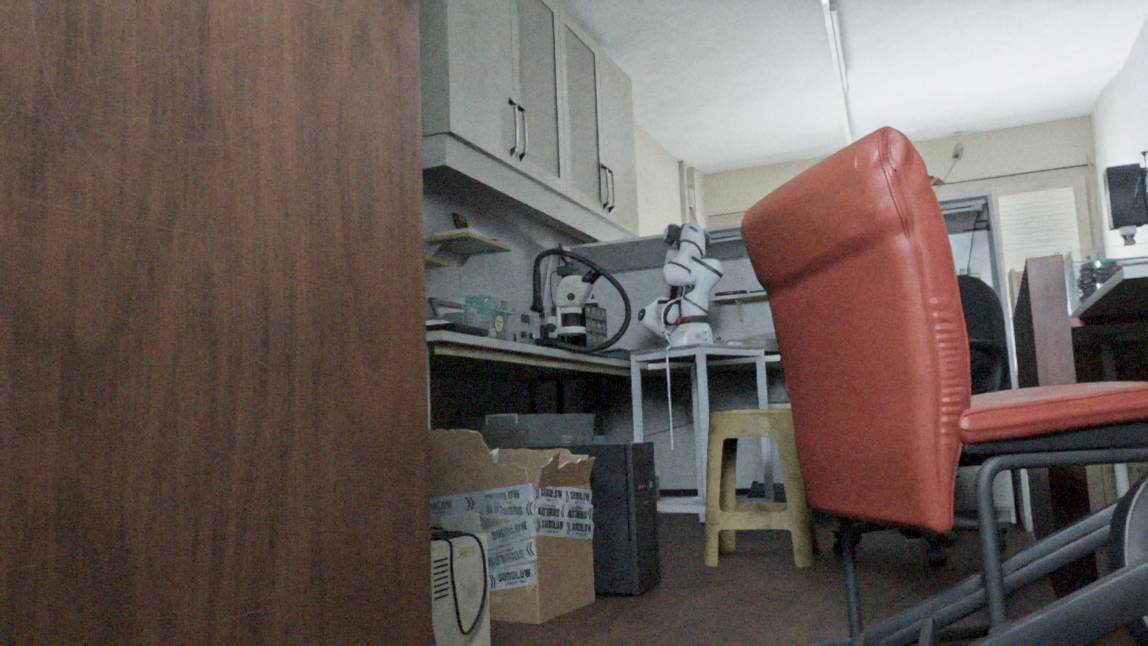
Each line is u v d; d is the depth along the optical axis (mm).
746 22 4885
